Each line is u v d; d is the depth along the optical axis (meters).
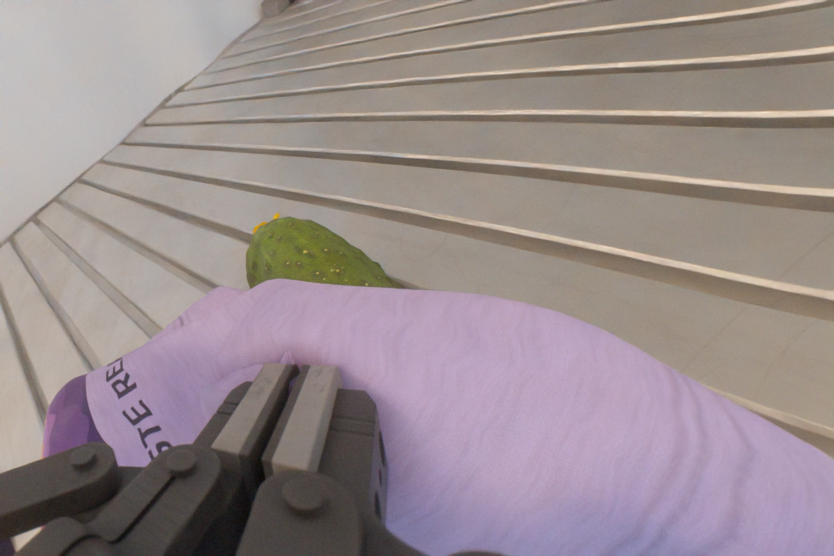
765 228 0.082
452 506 0.056
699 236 0.090
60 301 0.286
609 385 0.054
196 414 0.126
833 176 0.080
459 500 0.056
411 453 0.061
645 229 0.101
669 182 0.105
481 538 0.054
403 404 0.063
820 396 0.061
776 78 0.101
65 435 0.141
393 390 0.065
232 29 0.535
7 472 0.064
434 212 0.153
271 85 0.346
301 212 0.202
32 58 0.416
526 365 0.059
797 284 0.072
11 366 0.261
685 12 0.138
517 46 0.189
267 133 0.285
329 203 0.202
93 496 0.055
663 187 0.107
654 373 0.054
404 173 0.178
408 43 0.258
